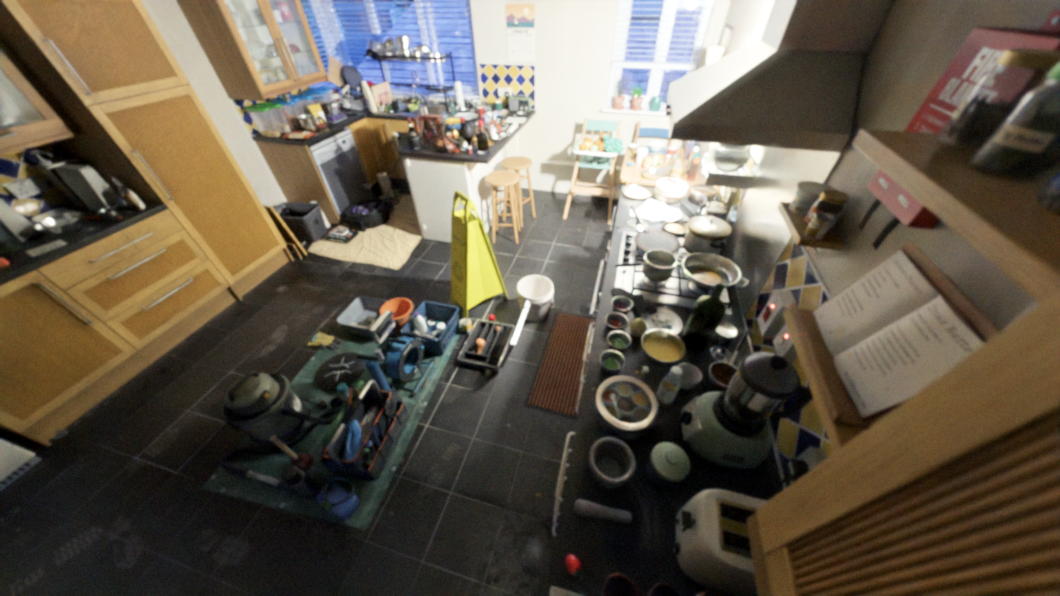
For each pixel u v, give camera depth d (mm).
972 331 506
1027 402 220
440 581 1547
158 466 1932
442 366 2414
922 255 624
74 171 2083
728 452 963
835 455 374
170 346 2547
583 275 3154
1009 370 232
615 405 1124
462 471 1895
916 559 275
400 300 2621
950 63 652
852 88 977
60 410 2071
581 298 2924
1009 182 422
